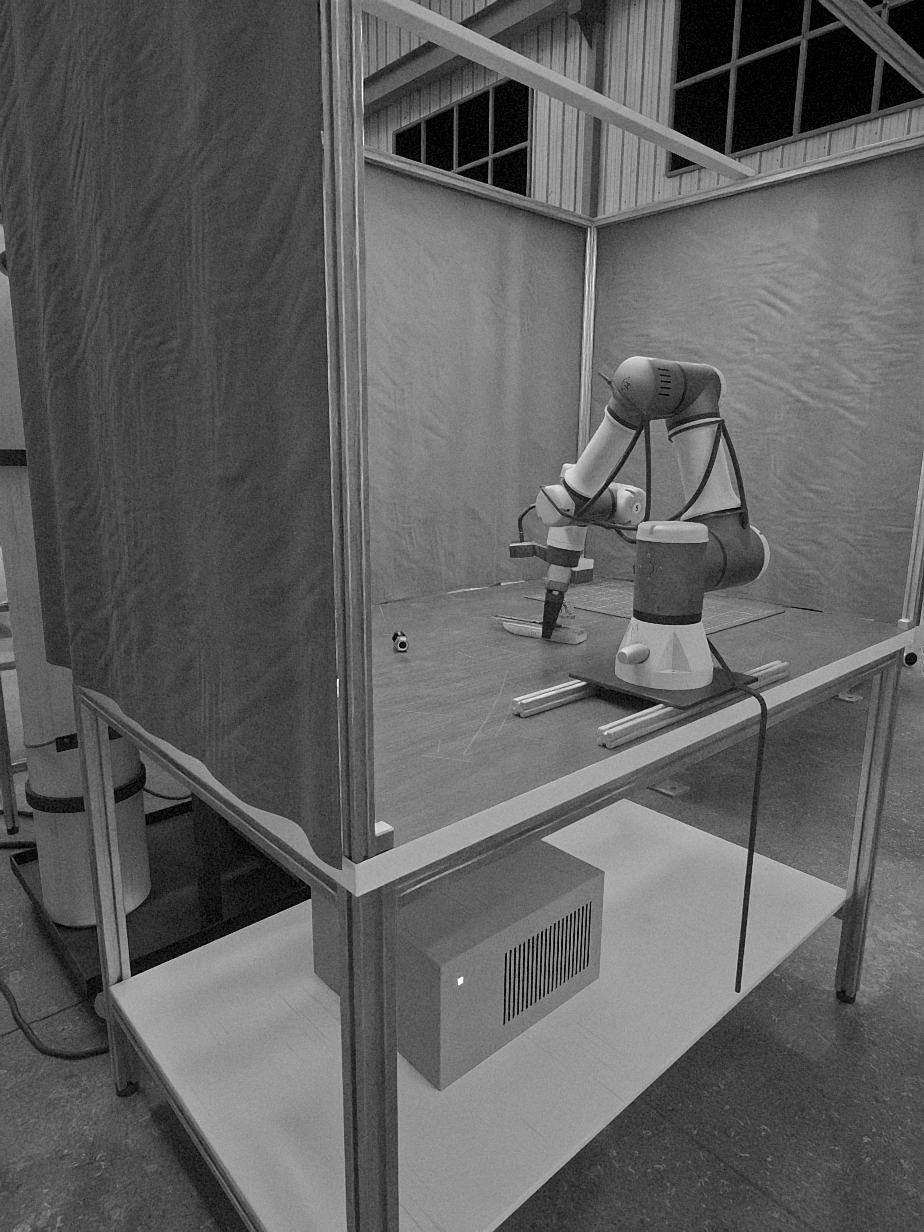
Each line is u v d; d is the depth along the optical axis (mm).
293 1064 1141
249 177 576
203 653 757
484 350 1708
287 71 521
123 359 792
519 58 1102
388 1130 706
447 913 1170
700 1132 1298
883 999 1615
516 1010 1184
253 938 1431
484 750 847
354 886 622
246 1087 1100
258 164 567
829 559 1562
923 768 2786
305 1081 1111
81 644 1037
